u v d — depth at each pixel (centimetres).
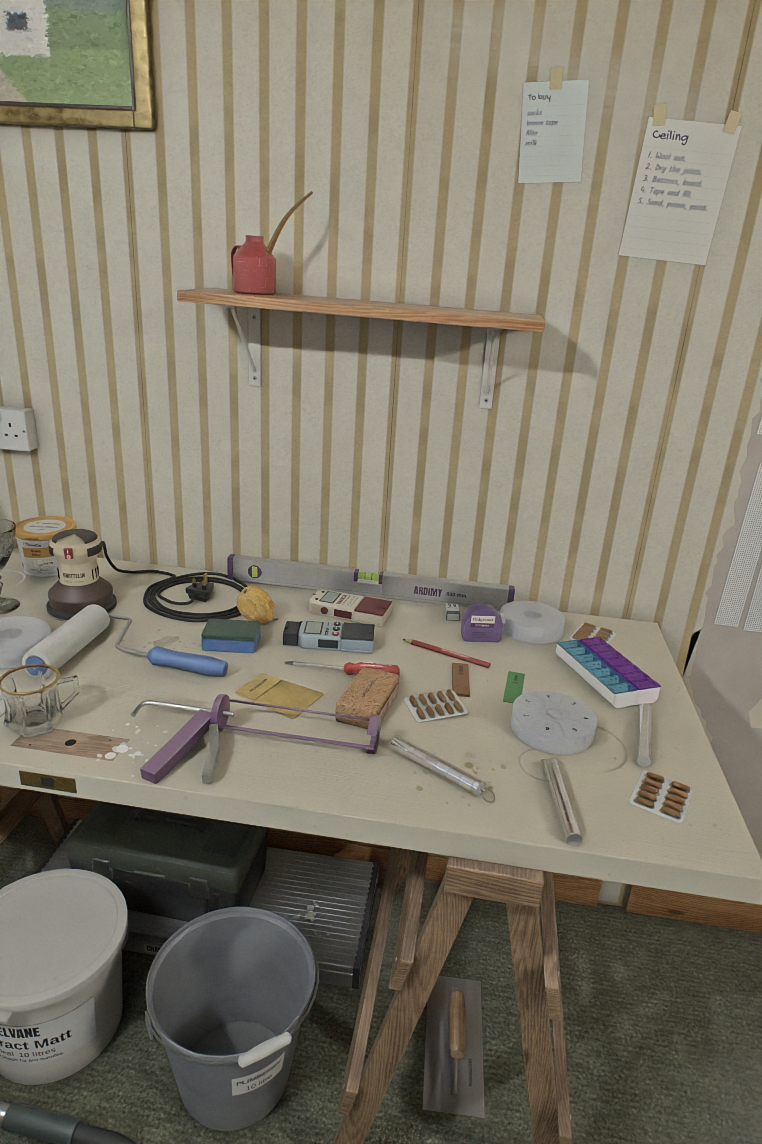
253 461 152.9
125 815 167.1
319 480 152.3
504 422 142.2
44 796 184.6
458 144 125.8
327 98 126.1
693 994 161.1
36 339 150.0
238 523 158.7
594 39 117.4
